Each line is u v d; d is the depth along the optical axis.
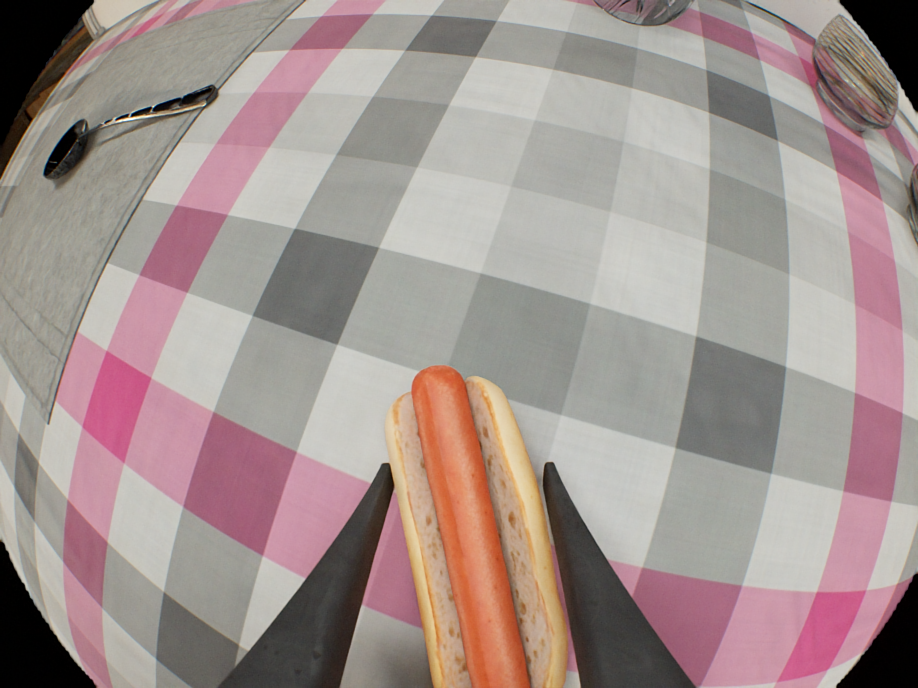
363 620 0.144
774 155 0.193
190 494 0.164
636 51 0.225
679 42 0.227
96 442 0.175
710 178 0.190
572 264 0.181
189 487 0.165
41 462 0.174
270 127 0.227
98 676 0.124
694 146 0.197
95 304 0.202
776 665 0.117
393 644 0.140
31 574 0.147
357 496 0.159
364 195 0.202
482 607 0.111
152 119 0.250
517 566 0.128
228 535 0.157
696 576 0.138
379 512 0.122
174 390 0.180
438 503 0.126
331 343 0.180
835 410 0.150
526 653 0.116
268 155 0.219
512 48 0.230
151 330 0.191
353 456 0.164
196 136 0.235
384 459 0.163
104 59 0.340
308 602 0.081
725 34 0.232
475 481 0.126
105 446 0.174
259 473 0.165
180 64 0.273
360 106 0.223
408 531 0.129
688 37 0.230
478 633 0.108
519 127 0.208
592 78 0.217
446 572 0.129
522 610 0.122
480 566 0.117
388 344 0.177
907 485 0.130
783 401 0.155
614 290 0.176
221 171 0.220
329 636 0.074
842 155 0.192
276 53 0.255
